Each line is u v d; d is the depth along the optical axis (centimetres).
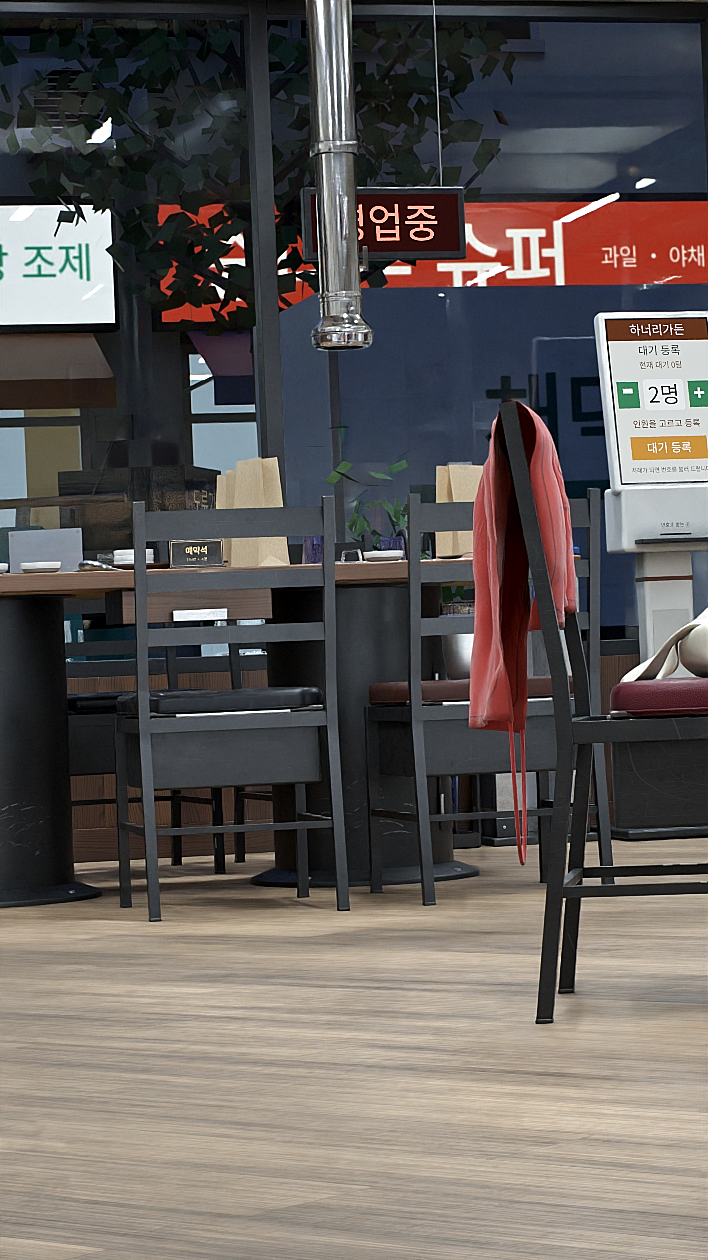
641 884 437.0
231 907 680.6
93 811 872.2
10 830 715.5
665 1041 412.3
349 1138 338.8
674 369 884.3
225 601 709.5
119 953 578.4
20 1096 384.5
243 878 775.0
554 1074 384.1
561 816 438.1
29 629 719.9
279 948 574.9
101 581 701.9
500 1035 426.6
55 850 723.6
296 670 740.6
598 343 883.4
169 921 649.0
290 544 849.8
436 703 676.2
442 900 675.3
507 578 466.3
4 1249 281.0
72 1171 324.1
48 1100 379.7
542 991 438.4
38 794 720.0
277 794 748.4
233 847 880.6
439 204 891.0
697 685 436.1
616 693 440.7
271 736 667.3
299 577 658.0
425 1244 274.9
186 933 617.0
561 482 466.8
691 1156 317.0
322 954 559.1
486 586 460.9
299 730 668.5
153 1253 276.1
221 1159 327.9
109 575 702.4
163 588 652.6
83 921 658.6
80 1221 293.9
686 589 884.9
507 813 670.2
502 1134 337.1
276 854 751.2
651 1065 388.7
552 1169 312.5
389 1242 276.6
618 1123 341.5
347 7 755.2
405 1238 278.2
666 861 772.2
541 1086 373.8
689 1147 322.8
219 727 658.3
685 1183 300.9
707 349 887.7
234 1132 346.8
